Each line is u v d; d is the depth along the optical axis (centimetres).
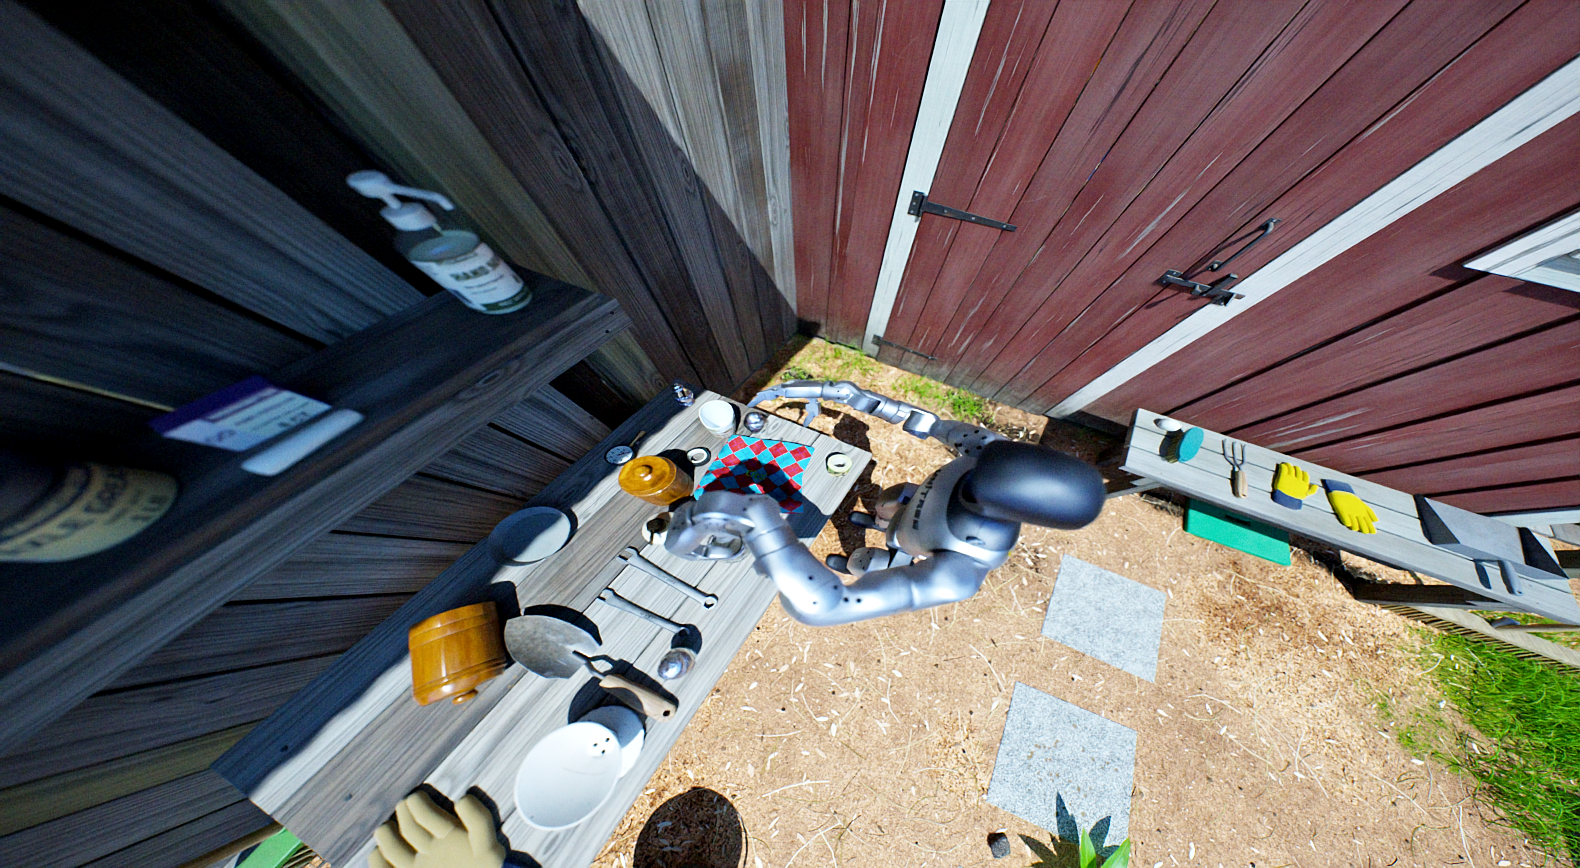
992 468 40.0
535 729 57.9
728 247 125.2
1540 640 138.8
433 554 76.5
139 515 33.2
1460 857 112.5
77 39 34.1
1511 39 59.7
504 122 61.4
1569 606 114.0
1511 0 57.1
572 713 59.2
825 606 42.1
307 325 44.4
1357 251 90.5
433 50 51.3
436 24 50.3
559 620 63.5
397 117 41.3
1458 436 119.5
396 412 41.9
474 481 74.9
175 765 58.6
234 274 38.2
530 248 59.7
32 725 41.3
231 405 35.7
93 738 48.9
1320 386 123.3
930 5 83.2
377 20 36.9
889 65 95.3
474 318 50.4
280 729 56.5
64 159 29.0
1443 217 80.2
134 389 37.1
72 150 29.0
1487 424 112.9
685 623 66.8
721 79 89.2
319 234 41.3
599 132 73.8
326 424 38.7
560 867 50.3
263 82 42.5
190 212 34.4
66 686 41.8
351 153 50.3
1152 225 101.3
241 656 57.9
